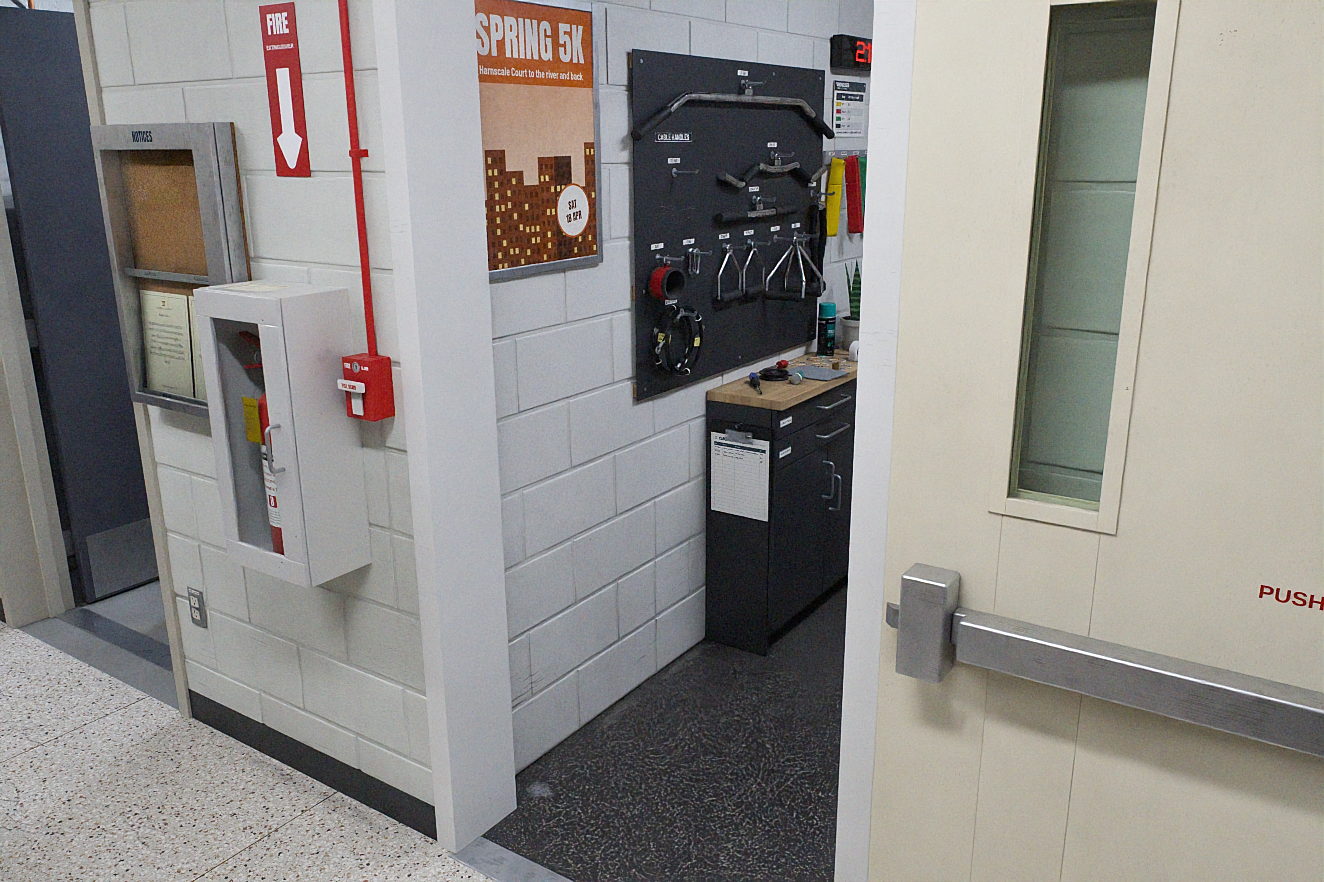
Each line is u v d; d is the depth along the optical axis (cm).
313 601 268.7
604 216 284.2
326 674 273.2
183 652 313.8
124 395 397.5
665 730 310.5
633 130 283.6
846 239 415.0
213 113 245.4
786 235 369.3
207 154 239.2
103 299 385.5
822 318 388.2
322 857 256.6
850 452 383.3
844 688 181.1
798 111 363.0
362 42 212.4
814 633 370.7
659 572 335.5
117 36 259.9
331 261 233.7
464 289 230.5
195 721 317.6
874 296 161.2
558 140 262.5
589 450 294.5
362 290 230.0
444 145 219.4
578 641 303.9
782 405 327.8
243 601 287.9
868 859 186.8
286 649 281.3
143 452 297.3
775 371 358.9
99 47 265.4
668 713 319.7
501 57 241.8
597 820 269.6
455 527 239.4
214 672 306.5
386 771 267.9
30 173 358.5
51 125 361.7
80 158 371.3
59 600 389.5
